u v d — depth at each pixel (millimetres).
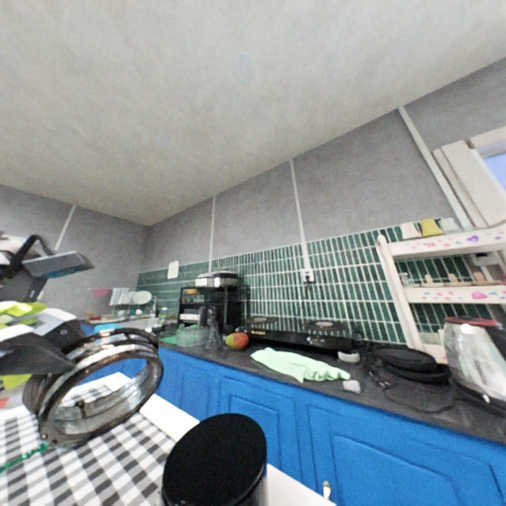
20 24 786
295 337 779
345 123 1311
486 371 394
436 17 806
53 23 786
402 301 695
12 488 310
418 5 770
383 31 845
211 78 1008
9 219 1870
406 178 1058
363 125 1322
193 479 224
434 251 713
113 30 813
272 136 1401
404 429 404
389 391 471
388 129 1206
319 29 831
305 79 1027
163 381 919
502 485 319
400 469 392
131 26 803
